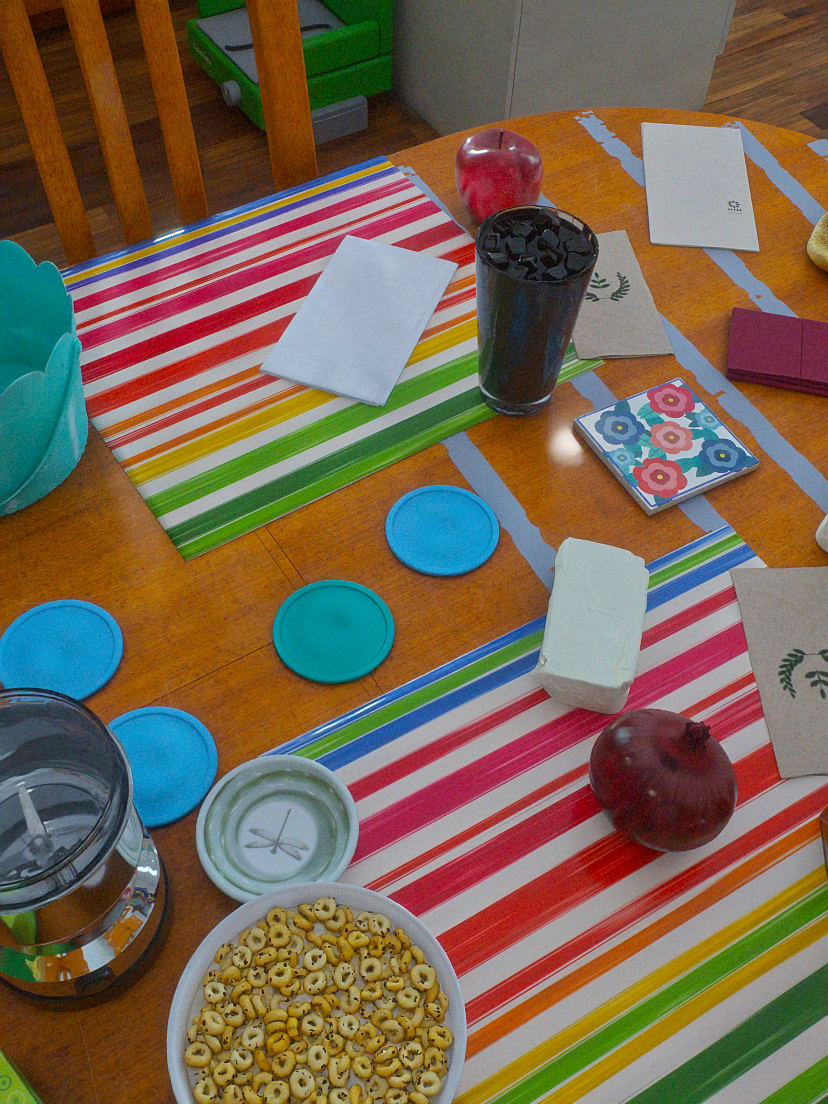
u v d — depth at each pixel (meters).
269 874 0.677
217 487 0.866
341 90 2.378
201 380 0.934
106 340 0.960
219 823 0.691
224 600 0.805
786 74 2.636
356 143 2.421
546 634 0.756
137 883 0.615
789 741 0.748
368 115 2.485
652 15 2.250
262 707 0.755
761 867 0.698
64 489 0.862
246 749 0.736
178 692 0.760
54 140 0.990
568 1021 0.640
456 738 0.744
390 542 0.834
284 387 0.932
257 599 0.807
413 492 0.864
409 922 0.612
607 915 0.677
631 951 0.664
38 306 0.874
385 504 0.862
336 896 0.624
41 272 0.841
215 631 0.789
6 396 0.756
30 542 0.831
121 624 0.791
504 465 0.889
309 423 0.909
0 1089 0.563
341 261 1.023
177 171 1.066
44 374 0.776
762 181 1.124
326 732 0.744
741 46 2.704
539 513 0.861
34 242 2.193
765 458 0.902
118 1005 0.638
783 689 0.772
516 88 2.187
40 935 0.541
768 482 0.887
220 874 0.666
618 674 0.737
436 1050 0.575
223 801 0.696
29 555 0.824
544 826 0.709
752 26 2.762
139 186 1.055
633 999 0.648
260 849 0.686
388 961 0.608
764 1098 0.619
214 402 0.920
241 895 0.654
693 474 0.878
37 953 0.588
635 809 0.654
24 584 0.808
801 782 0.733
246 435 0.899
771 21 2.779
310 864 0.680
